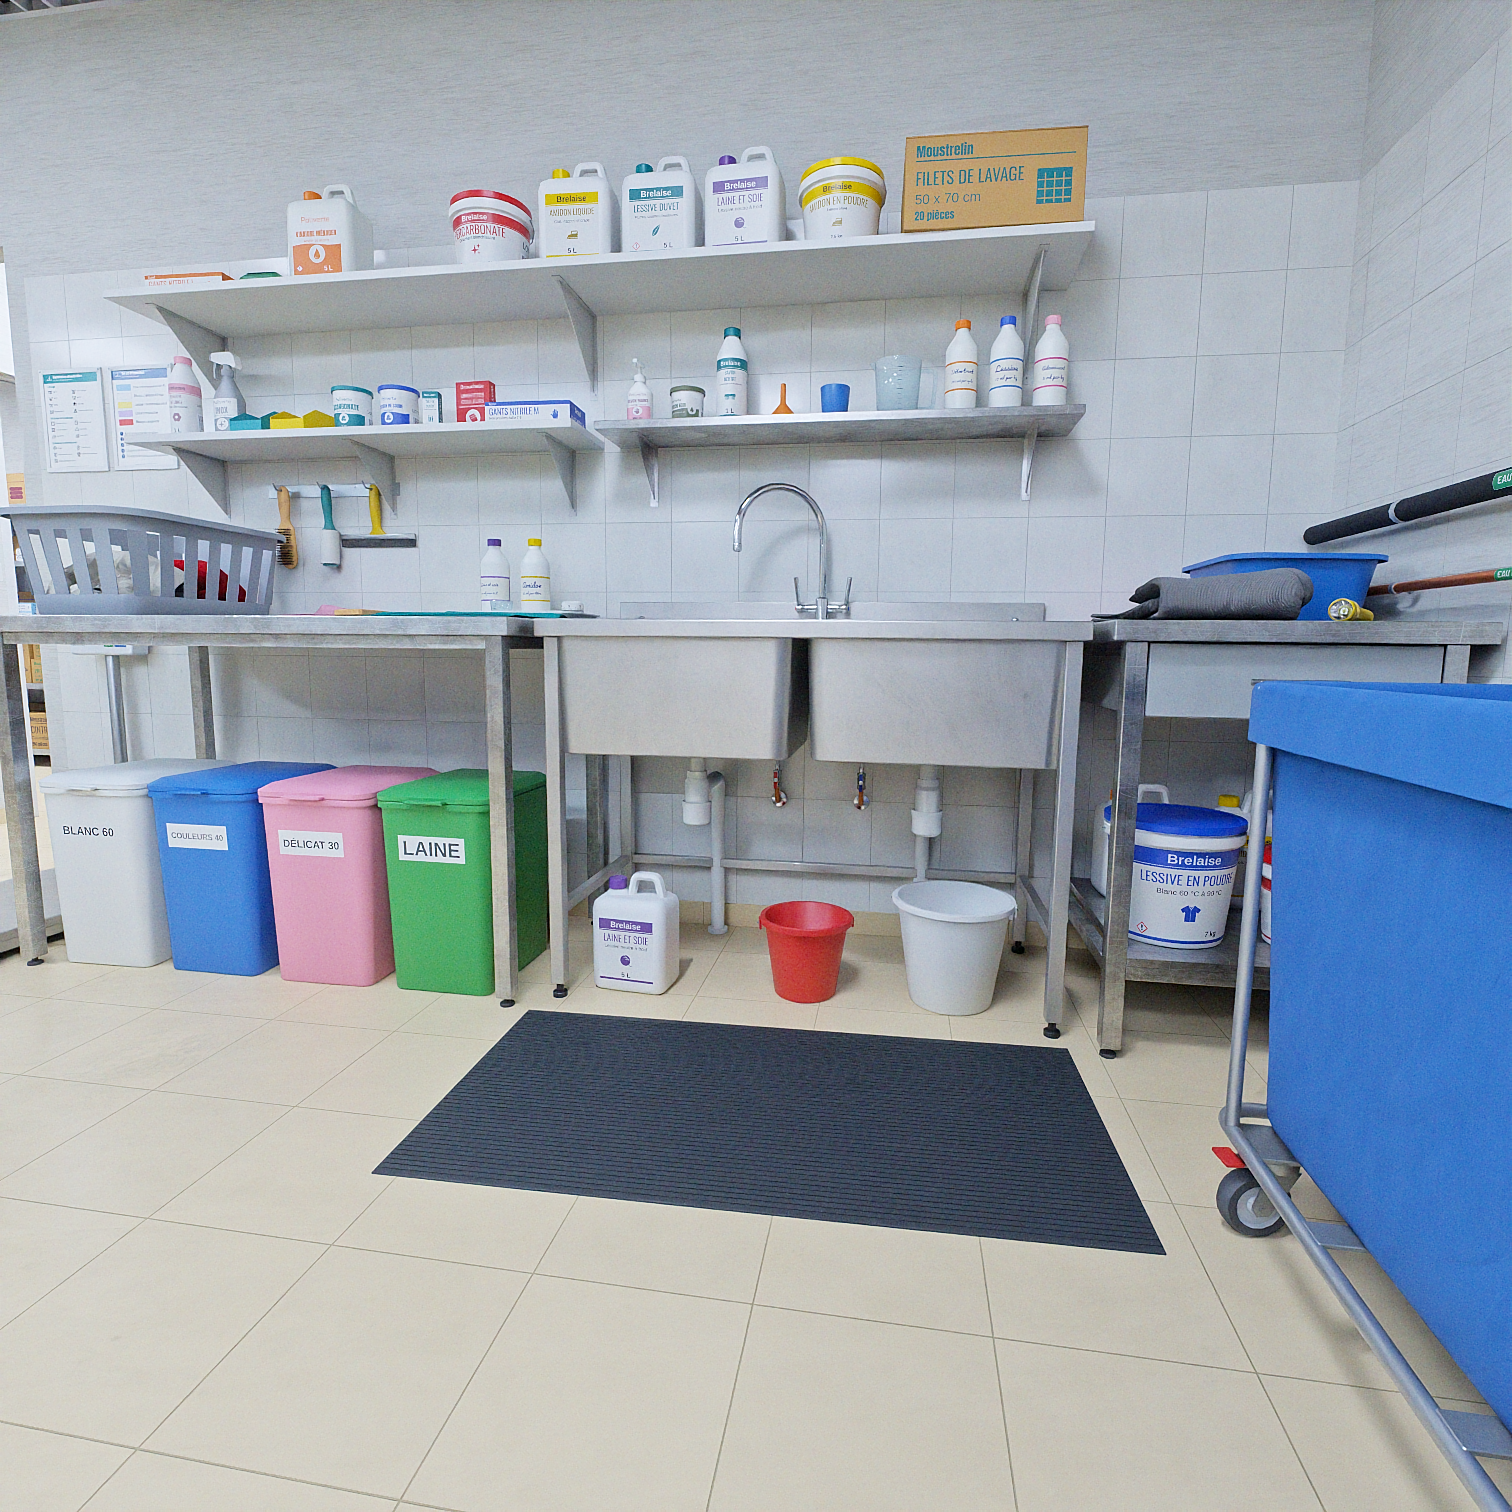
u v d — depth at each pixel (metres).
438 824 1.903
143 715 2.727
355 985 2.003
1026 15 2.067
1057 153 1.816
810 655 1.782
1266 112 2.009
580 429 2.191
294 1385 0.921
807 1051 1.697
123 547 2.333
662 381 2.322
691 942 2.334
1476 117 1.585
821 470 2.281
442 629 1.775
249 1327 0.999
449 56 2.310
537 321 2.359
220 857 2.013
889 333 2.210
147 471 2.617
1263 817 1.124
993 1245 1.153
